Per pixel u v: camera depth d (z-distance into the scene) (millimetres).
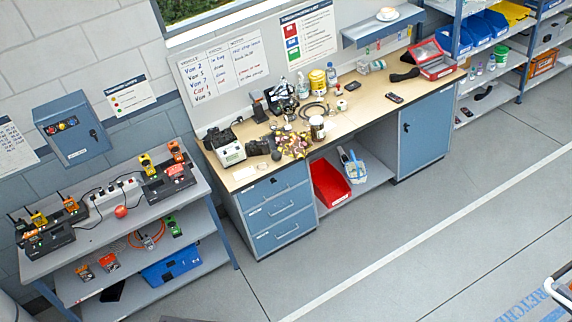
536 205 3132
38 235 2346
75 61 2325
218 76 2746
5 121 2299
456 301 2713
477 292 2732
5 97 2253
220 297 3001
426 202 3312
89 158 2488
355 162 3188
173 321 2509
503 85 3962
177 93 2723
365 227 3235
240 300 2960
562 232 2940
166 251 2728
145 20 2387
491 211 3157
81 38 2278
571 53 4153
